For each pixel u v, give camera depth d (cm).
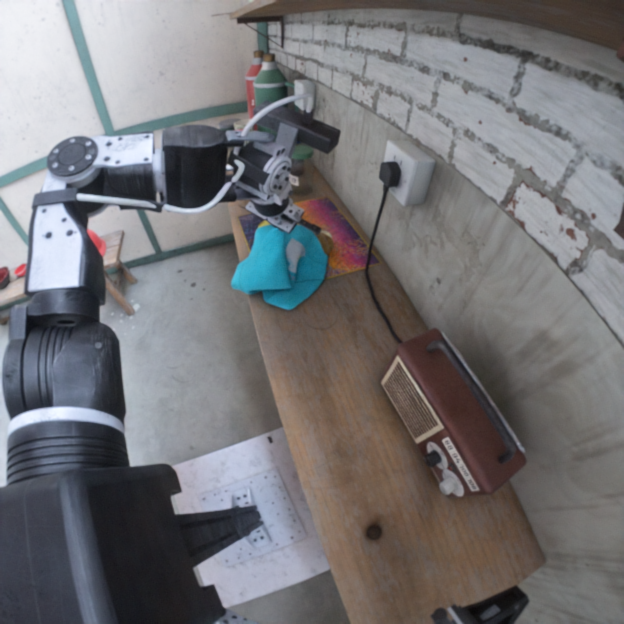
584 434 24.2
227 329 161.0
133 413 128.2
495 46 22.8
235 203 81.9
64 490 9.7
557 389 28.2
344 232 73.6
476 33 24.1
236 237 72.3
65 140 21.3
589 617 18.6
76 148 21.7
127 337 155.4
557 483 28.0
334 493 38.3
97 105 102.9
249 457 78.6
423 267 53.4
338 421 45.3
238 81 122.3
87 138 22.3
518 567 28.5
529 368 32.6
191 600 13.2
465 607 17.6
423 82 36.8
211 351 152.2
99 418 17.0
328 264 66.4
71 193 21.0
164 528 16.0
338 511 36.6
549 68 18.5
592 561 20.5
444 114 35.7
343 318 57.7
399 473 39.9
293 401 47.3
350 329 56.1
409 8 29.6
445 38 28.7
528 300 31.1
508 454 26.7
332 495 38.1
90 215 27.7
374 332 55.8
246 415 131.8
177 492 22.5
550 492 29.1
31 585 6.5
